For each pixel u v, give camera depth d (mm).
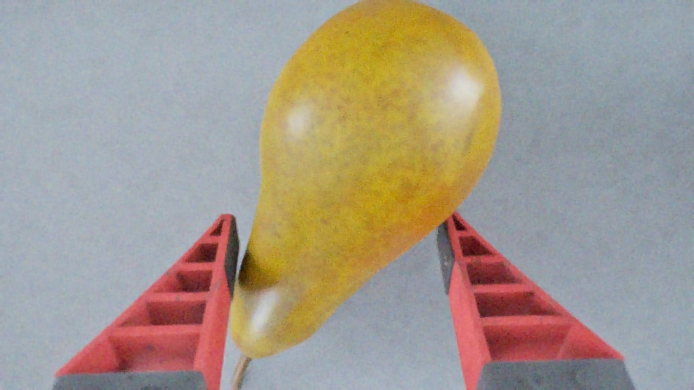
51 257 252
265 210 181
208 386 159
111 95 239
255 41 228
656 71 210
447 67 154
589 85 214
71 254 251
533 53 215
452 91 154
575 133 216
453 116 154
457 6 216
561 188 220
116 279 250
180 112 236
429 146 154
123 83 238
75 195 247
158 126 238
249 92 231
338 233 169
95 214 247
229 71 231
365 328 237
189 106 235
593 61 212
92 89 240
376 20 158
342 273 180
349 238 169
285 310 191
